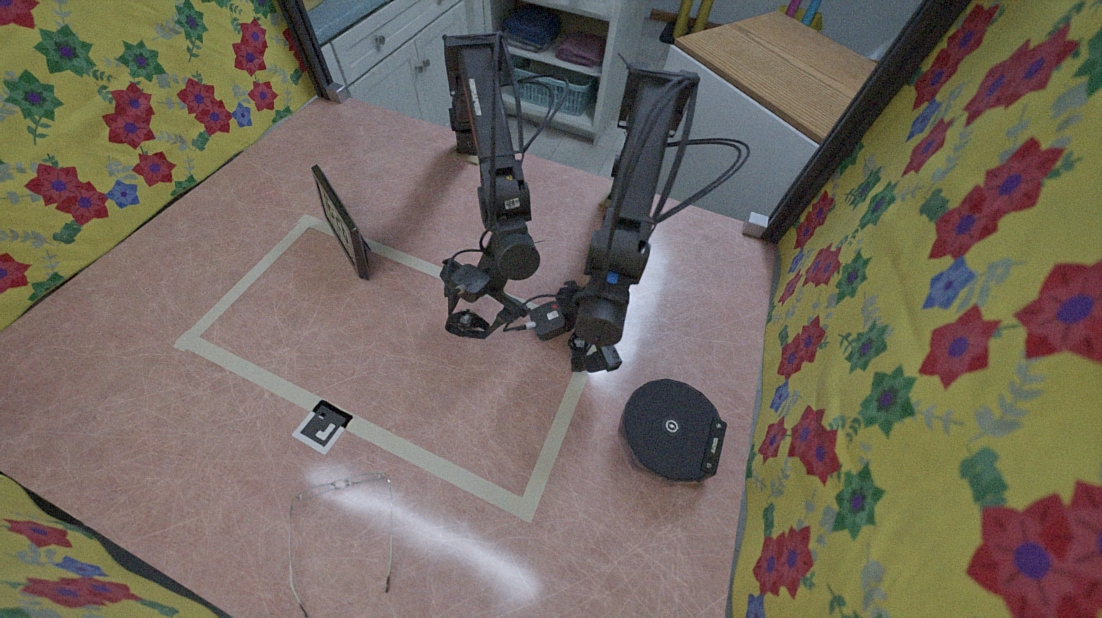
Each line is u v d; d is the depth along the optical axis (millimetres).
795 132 1375
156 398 673
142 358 709
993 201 380
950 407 338
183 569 550
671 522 608
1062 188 321
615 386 721
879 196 577
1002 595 254
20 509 551
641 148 421
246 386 691
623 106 588
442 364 729
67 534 534
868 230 565
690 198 504
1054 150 338
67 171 735
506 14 2316
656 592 561
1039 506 254
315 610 533
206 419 658
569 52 2179
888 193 554
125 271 805
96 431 641
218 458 628
